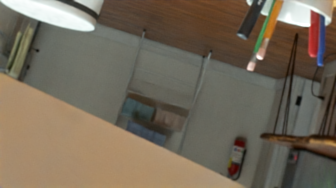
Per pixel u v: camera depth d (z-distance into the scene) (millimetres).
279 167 6048
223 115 6659
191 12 4965
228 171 6467
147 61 6674
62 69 6559
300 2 642
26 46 4849
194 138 6582
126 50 6670
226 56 6362
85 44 6633
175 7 4959
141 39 6235
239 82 6743
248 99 6720
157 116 6349
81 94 6535
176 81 6669
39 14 2355
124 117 6541
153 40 6702
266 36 634
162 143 6061
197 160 6544
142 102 6589
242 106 6699
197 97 6663
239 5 4352
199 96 6667
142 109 6349
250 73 6760
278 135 4205
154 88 6630
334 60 5130
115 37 6668
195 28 5499
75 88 6539
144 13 5515
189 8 4857
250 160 6605
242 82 6746
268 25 640
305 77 6212
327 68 5244
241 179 6559
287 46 5136
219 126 6633
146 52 6690
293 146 4245
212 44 5972
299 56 5368
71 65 6577
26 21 5272
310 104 6153
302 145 3947
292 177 4151
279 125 6149
